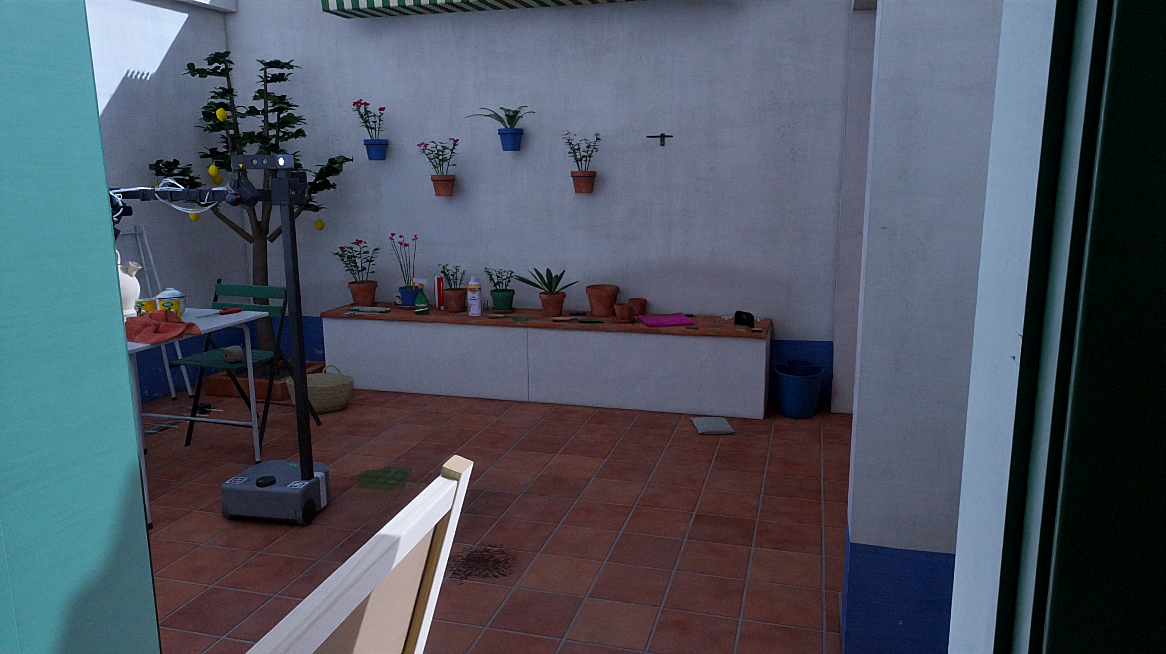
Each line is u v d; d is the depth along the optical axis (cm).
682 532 307.3
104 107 447.2
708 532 307.1
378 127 505.2
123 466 97.6
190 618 252.2
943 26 191.3
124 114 460.1
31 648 87.3
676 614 251.6
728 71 453.9
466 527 313.0
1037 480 49.9
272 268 558.7
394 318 489.2
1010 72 62.2
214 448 403.6
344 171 530.1
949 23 190.9
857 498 217.2
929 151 197.0
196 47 510.2
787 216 459.6
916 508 213.5
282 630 49.3
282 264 556.0
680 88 462.6
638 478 360.2
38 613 87.8
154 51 478.7
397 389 500.0
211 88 524.0
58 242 88.0
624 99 472.4
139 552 100.6
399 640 75.1
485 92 494.4
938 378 206.0
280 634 48.9
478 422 440.4
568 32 474.0
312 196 517.5
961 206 197.3
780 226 461.7
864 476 215.7
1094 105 44.2
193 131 510.6
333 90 521.6
